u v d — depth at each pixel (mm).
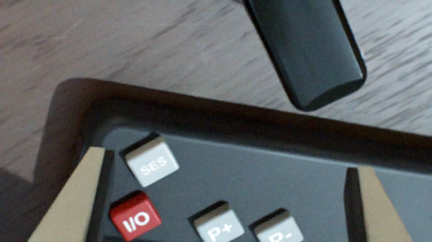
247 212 414
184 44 398
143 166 389
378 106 430
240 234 413
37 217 418
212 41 400
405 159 425
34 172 409
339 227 428
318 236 428
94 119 389
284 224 415
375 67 421
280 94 417
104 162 212
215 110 414
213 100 412
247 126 408
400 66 423
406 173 423
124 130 386
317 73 323
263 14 311
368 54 418
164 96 406
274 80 414
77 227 190
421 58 424
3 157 403
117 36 390
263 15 311
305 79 323
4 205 412
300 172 411
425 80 429
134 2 386
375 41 416
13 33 381
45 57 388
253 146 402
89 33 387
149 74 400
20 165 406
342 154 414
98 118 387
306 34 316
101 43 390
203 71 405
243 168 405
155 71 400
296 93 325
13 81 389
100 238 197
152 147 387
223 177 405
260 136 405
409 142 441
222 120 406
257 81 412
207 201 408
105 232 404
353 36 321
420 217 435
